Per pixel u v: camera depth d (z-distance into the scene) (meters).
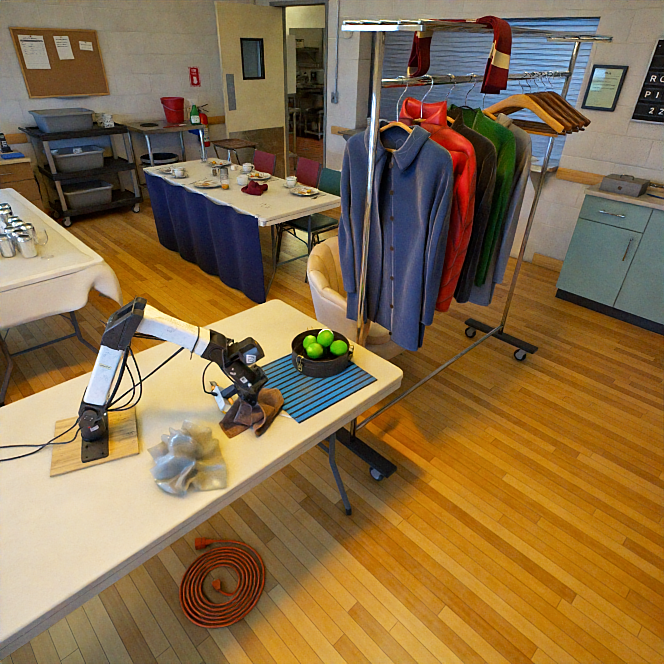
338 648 1.544
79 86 4.816
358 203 1.717
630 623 1.634
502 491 2.107
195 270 4.048
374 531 1.919
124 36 4.926
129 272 3.982
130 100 5.219
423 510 2.011
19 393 2.605
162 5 5.058
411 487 2.114
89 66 4.806
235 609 1.643
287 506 2.012
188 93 5.638
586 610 1.668
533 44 3.879
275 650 1.535
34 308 2.238
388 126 1.523
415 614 1.643
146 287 3.750
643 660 1.535
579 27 3.607
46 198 5.030
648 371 2.926
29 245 2.363
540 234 4.205
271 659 1.512
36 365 2.829
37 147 4.717
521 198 1.831
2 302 2.146
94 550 1.043
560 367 2.940
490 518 1.985
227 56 5.378
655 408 2.623
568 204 3.938
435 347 3.102
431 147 1.421
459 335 3.238
